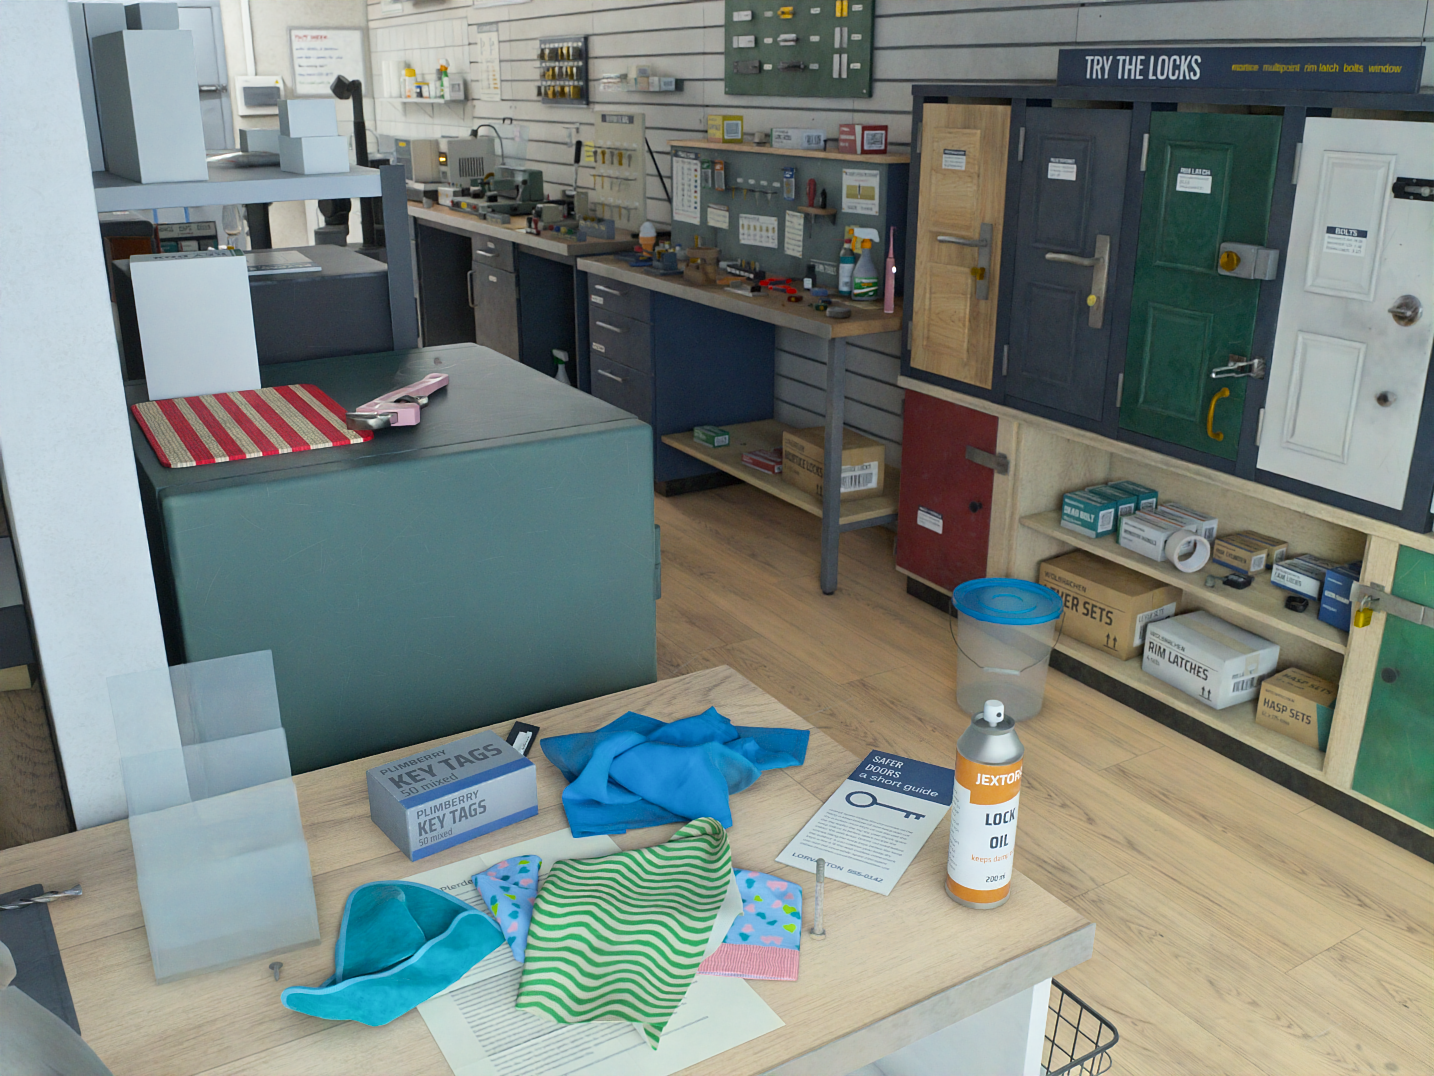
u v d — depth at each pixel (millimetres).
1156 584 3317
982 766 934
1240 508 3238
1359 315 2472
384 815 1062
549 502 1373
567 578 1413
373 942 922
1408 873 2568
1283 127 2538
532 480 1355
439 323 6913
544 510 1373
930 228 3507
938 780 1155
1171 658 3145
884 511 3990
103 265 1007
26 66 938
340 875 1017
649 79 5249
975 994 905
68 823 1193
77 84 959
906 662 3523
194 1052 827
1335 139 2446
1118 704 3284
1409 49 2283
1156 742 3094
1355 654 2618
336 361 1731
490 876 988
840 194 4148
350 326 1838
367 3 8528
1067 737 3120
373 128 8814
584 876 984
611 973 884
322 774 1166
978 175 3315
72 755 1109
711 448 4634
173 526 1175
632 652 1489
